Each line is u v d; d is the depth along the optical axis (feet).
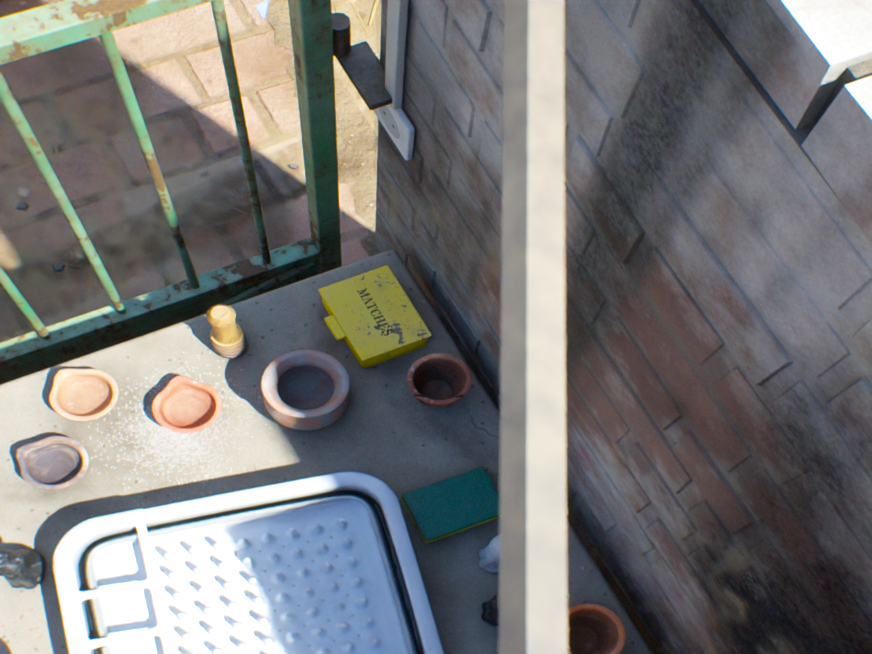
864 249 2.720
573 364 4.900
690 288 3.567
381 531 5.590
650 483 4.769
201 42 9.692
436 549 5.758
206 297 6.915
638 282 3.921
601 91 3.483
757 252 3.134
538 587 0.501
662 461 4.526
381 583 5.580
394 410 5.954
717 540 4.399
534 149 0.549
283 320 6.071
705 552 4.602
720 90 2.912
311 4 4.707
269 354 6.014
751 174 2.973
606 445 5.038
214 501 5.546
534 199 0.543
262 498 5.565
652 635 5.891
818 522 3.617
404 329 5.904
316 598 5.538
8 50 4.288
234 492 5.564
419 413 5.955
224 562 5.474
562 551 0.508
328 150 5.844
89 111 9.454
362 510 5.681
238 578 5.548
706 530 4.469
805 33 2.515
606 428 4.930
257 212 6.255
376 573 5.592
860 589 3.560
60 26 4.289
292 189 9.330
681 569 4.964
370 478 5.609
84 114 9.445
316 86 5.267
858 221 2.656
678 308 3.730
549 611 0.500
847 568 3.603
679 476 4.446
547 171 0.549
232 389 5.953
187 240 9.167
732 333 3.471
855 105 2.488
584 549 5.790
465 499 5.727
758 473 3.816
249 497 5.559
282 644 5.470
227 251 9.163
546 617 0.499
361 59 5.161
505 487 0.518
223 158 9.408
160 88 9.549
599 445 5.126
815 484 3.472
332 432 5.908
